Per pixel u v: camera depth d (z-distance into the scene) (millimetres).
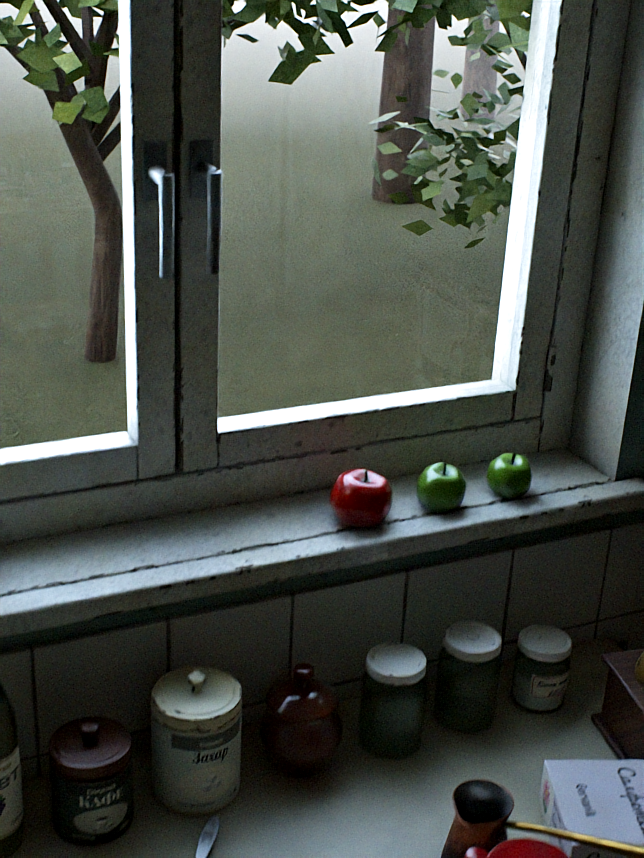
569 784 1317
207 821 1307
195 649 1407
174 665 1403
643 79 1440
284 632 1452
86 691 1366
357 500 1421
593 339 1594
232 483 1470
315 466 1511
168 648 1390
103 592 1296
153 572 1337
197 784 1317
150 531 1417
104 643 1351
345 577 1469
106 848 1285
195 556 1371
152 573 1335
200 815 1335
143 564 1351
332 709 1368
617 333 1548
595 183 1520
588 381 1616
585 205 1526
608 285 1551
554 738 1482
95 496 1400
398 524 1459
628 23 1450
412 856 1294
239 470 1467
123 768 1272
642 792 1310
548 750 1461
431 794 1382
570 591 1628
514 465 1520
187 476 1440
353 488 1424
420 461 1576
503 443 1623
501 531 1491
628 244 1505
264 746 1387
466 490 1547
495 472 1519
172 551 1379
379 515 1430
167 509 1446
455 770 1421
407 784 1396
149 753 1424
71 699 1362
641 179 1467
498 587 1570
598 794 1304
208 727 1290
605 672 1609
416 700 1537
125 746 1277
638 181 1473
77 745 1273
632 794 1307
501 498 1531
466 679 1582
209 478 1454
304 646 1473
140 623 1368
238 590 1411
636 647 1729
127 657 1371
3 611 1255
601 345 1581
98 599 1290
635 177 1477
